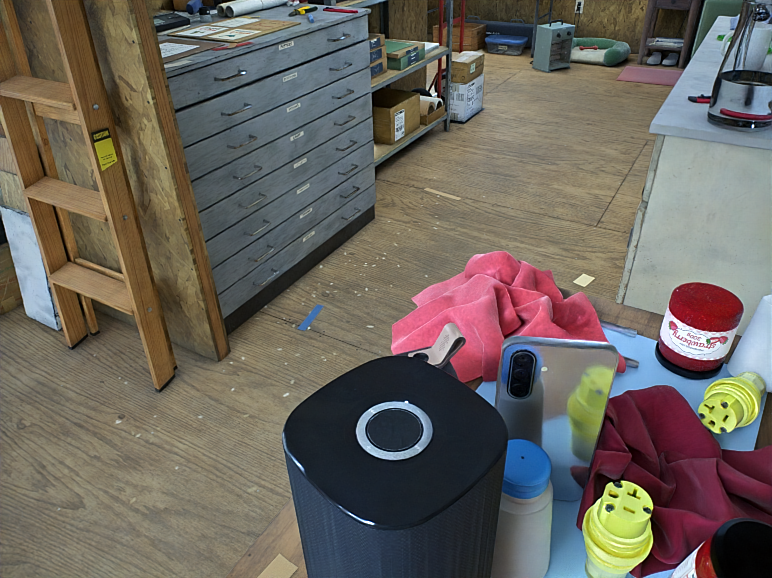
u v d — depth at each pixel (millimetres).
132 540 1424
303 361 1947
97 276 1832
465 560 309
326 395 328
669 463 506
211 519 1466
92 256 2018
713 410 520
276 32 1927
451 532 282
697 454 507
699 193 1157
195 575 1347
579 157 3315
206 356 1969
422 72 4205
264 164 1971
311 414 317
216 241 1871
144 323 1728
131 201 1620
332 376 1884
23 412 1787
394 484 278
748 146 1063
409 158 3367
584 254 2457
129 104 1513
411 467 286
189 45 1779
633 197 2883
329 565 312
